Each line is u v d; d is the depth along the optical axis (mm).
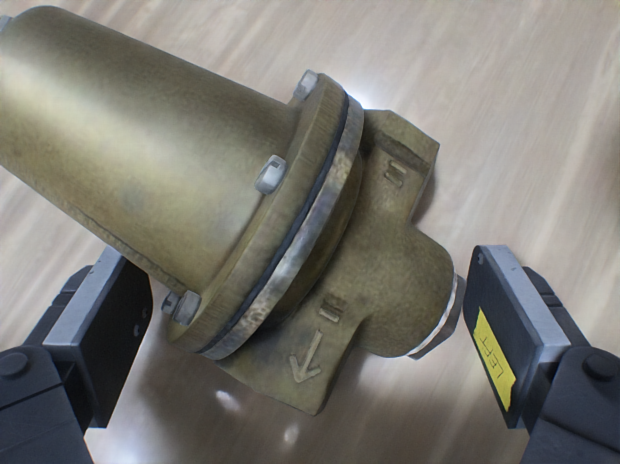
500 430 133
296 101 117
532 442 59
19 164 89
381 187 111
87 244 147
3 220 149
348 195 96
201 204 88
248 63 160
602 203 148
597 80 158
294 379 102
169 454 133
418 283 110
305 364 102
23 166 89
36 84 83
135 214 89
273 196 81
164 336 140
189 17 164
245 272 82
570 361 78
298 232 83
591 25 163
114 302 98
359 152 109
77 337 84
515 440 133
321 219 84
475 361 138
